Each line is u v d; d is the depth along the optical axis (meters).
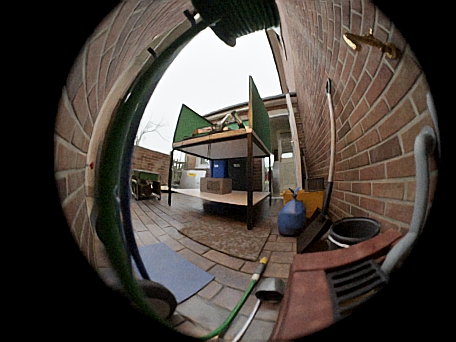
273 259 0.376
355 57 0.210
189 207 1.285
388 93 0.117
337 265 0.087
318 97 0.934
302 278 0.092
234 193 1.520
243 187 2.081
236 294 0.157
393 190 0.124
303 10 0.308
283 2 0.445
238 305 0.099
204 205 1.516
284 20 0.837
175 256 0.305
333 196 0.748
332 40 0.293
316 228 0.445
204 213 1.134
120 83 0.627
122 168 0.123
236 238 0.616
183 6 0.184
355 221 0.255
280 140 3.354
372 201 0.240
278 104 2.755
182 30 0.790
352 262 0.071
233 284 0.210
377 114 0.211
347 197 0.497
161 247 0.329
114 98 0.603
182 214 0.966
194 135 1.349
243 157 1.999
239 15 0.155
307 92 1.325
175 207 1.156
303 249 0.353
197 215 1.029
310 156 1.845
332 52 0.369
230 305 0.100
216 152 1.682
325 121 0.886
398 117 0.100
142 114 0.168
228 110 3.183
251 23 0.192
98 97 0.127
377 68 0.120
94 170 0.379
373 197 0.240
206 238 0.570
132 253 0.073
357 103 0.340
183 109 1.625
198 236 0.575
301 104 2.031
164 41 0.854
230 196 1.235
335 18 0.140
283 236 0.620
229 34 0.235
